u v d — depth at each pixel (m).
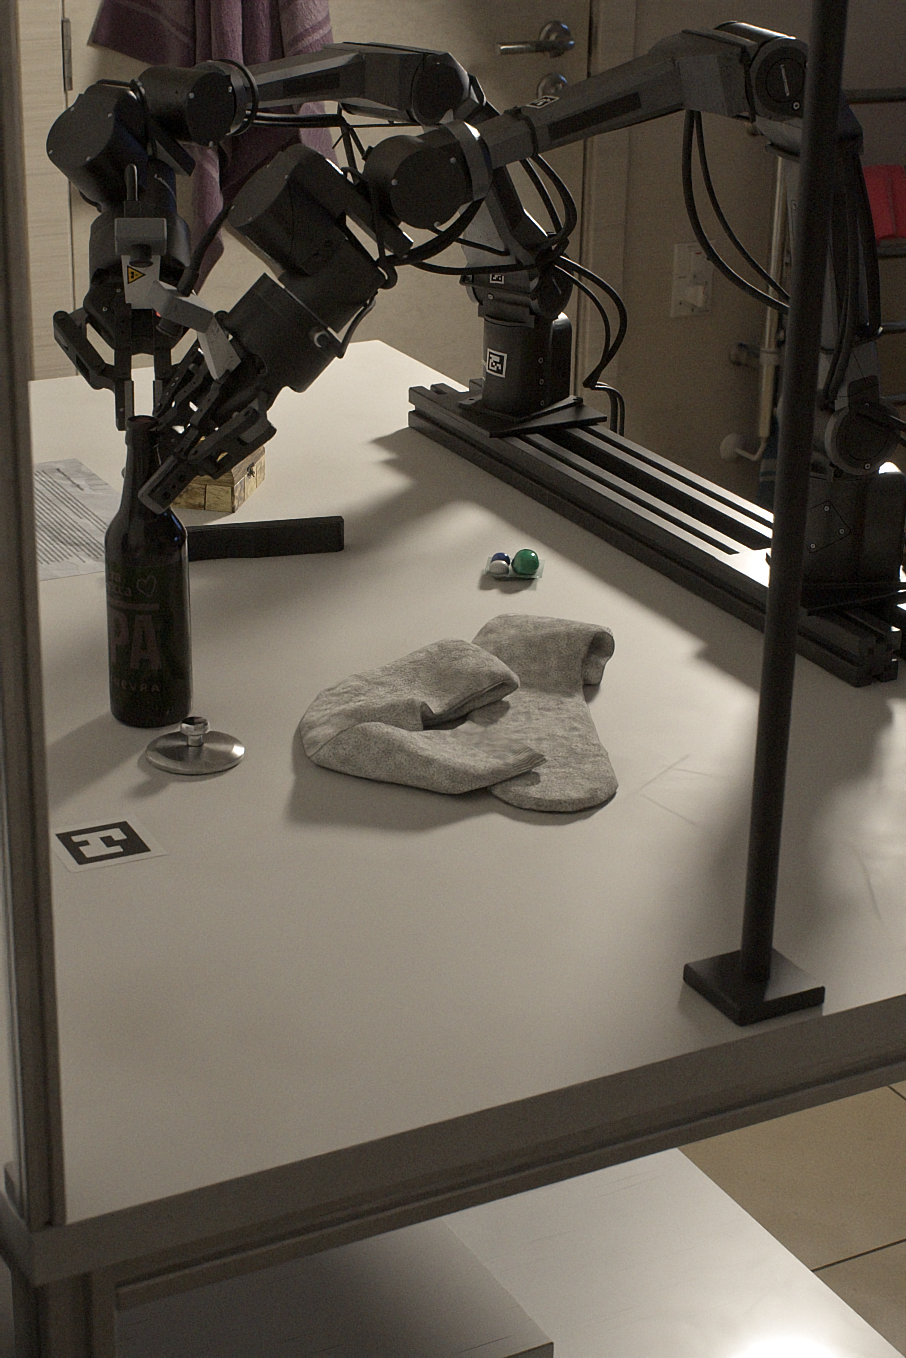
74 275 3.453
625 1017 1.434
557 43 3.614
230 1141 1.309
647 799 1.701
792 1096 1.466
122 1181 1.273
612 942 1.515
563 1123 1.373
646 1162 2.362
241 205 1.694
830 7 1.237
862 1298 2.555
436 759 1.694
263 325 1.699
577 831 1.653
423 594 2.050
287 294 1.698
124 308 1.812
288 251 1.686
